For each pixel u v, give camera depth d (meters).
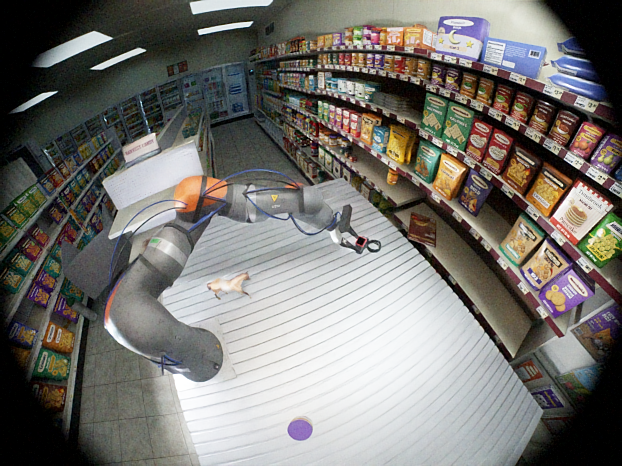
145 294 0.404
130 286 0.384
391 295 0.846
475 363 0.560
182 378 0.557
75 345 0.871
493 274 0.957
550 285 0.437
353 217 1.194
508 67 0.354
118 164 2.608
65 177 1.259
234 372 0.610
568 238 0.347
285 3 1.860
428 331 0.708
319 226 0.789
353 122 1.429
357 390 0.583
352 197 1.325
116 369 0.951
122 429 0.627
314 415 0.512
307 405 0.541
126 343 0.301
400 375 0.605
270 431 0.462
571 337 0.374
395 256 0.993
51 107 1.877
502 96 0.437
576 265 0.347
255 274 0.950
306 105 2.037
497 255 0.676
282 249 1.039
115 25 0.939
